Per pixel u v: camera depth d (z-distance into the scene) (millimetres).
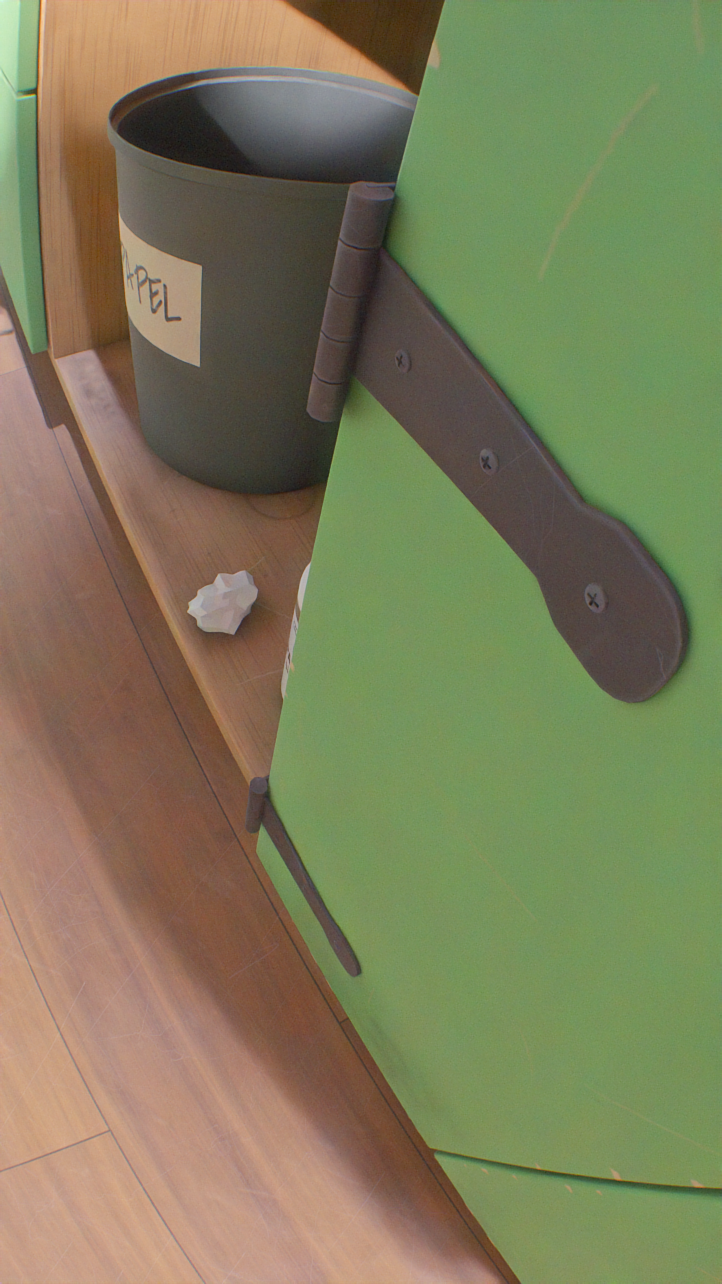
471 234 120
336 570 219
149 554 575
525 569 145
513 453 132
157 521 592
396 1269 439
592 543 123
